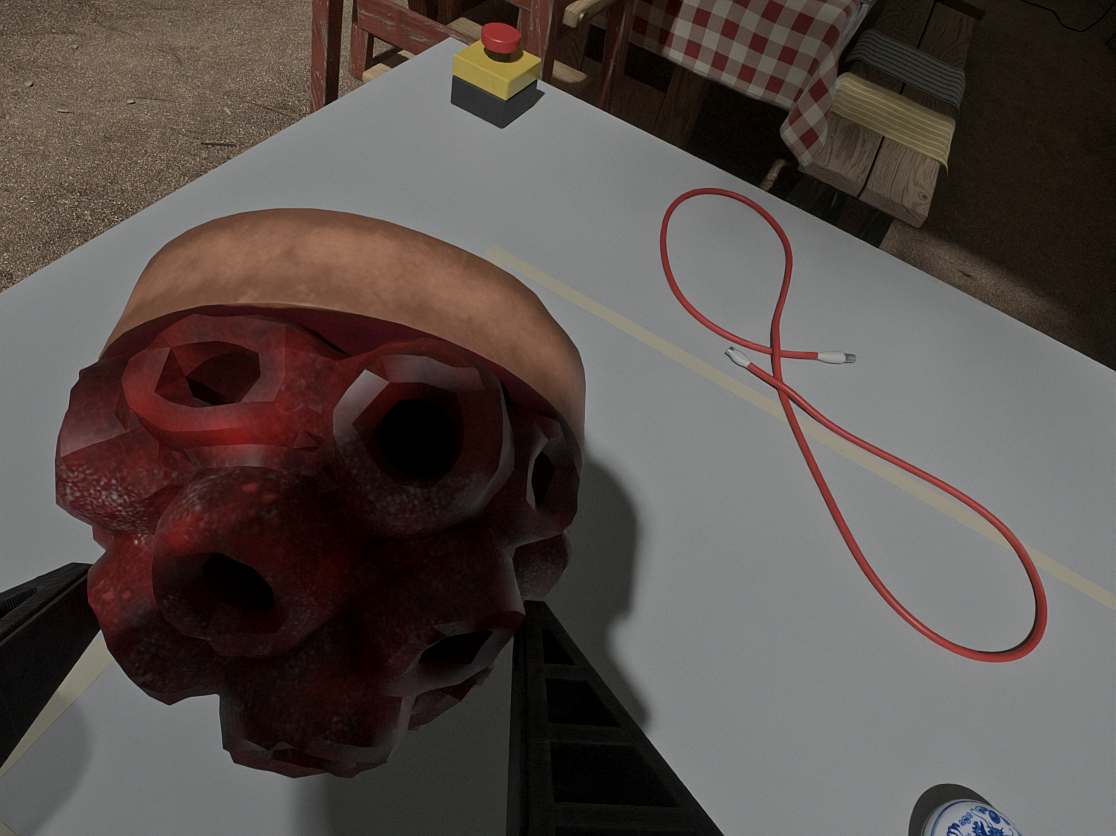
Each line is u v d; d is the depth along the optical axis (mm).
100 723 338
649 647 417
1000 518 531
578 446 129
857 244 712
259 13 2183
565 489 123
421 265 107
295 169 609
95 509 101
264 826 327
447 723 370
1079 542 533
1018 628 476
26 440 415
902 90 1720
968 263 2133
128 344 107
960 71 1855
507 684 388
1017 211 2395
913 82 1752
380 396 92
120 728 338
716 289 624
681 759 382
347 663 103
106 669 352
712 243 663
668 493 485
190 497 88
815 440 541
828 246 699
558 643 113
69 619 111
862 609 460
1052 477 569
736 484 501
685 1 1243
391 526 93
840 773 394
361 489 90
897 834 380
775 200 729
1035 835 394
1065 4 4041
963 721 427
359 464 90
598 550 448
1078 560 522
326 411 92
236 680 102
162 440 98
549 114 741
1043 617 478
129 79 1859
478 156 672
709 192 707
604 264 614
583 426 136
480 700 380
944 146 1569
